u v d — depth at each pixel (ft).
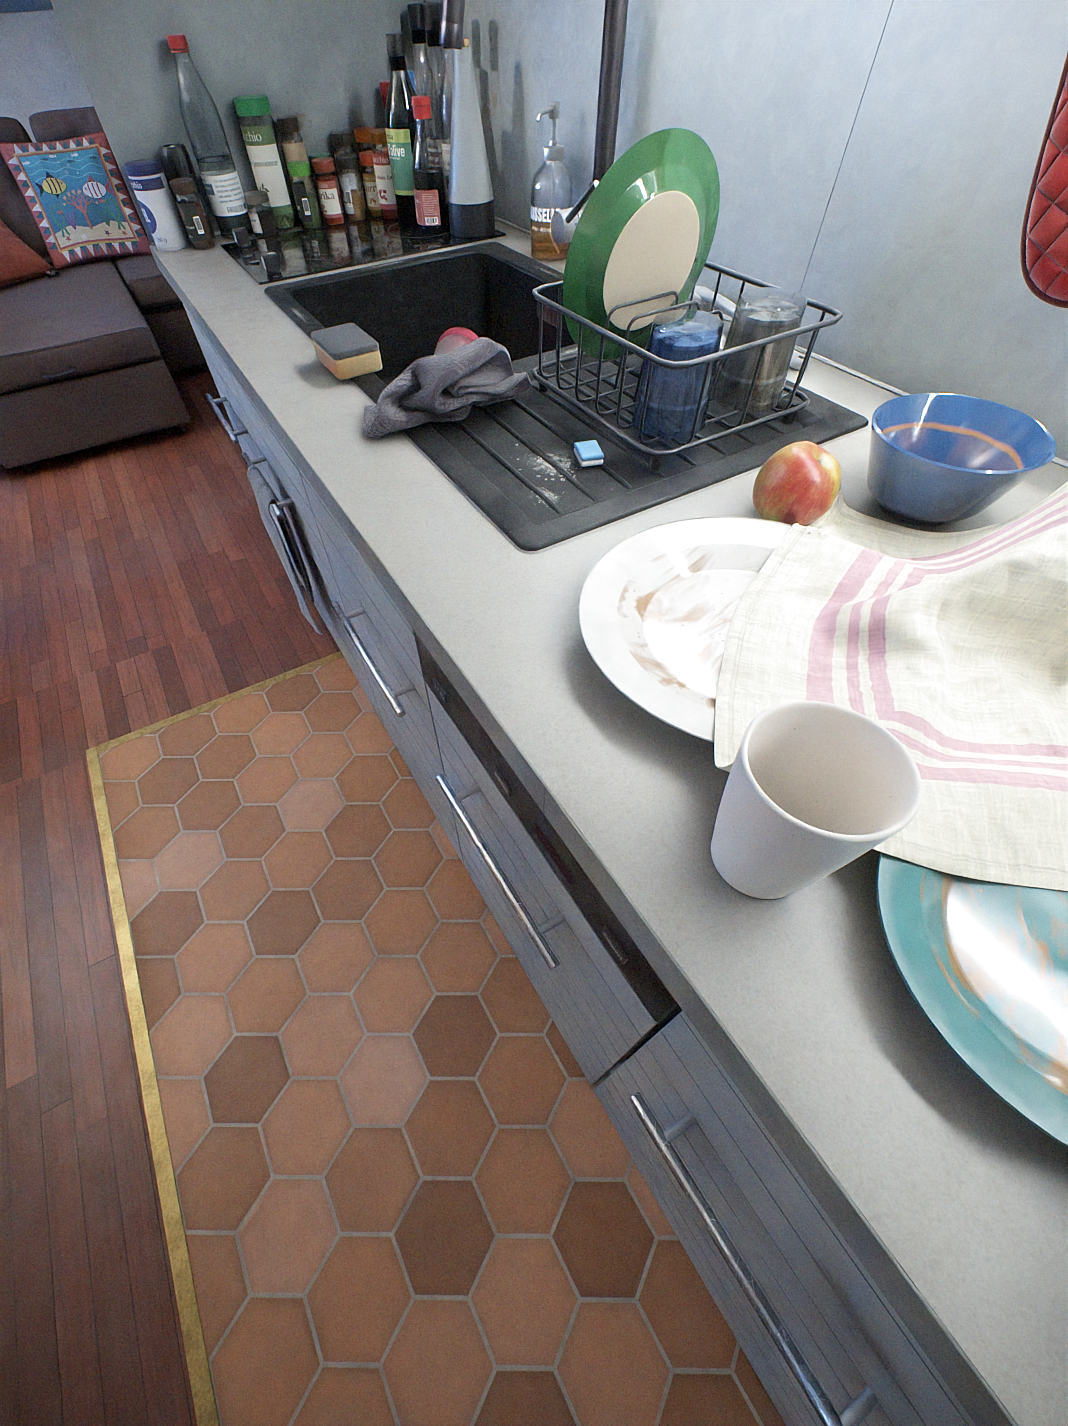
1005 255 1.874
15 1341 2.883
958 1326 0.758
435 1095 3.455
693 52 2.443
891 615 1.371
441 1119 3.382
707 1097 1.407
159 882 4.320
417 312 3.650
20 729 5.247
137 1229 3.127
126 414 7.886
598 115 2.749
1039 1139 0.873
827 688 1.376
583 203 2.803
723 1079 1.258
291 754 4.987
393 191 3.937
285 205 3.944
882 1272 0.838
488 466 2.111
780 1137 0.954
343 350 2.433
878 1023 0.973
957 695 1.360
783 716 0.966
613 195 1.888
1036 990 0.979
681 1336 2.823
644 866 1.152
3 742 5.163
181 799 4.749
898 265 2.135
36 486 7.768
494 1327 2.861
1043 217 1.600
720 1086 1.293
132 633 5.969
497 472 2.084
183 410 8.186
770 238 2.491
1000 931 1.039
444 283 3.613
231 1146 3.335
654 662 1.446
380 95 3.954
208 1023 3.730
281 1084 3.513
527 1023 3.673
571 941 1.980
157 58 3.387
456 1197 3.167
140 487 7.672
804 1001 0.997
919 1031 0.964
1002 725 1.309
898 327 2.219
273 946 4.011
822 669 1.420
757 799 0.863
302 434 2.265
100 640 5.921
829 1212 0.910
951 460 1.839
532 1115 3.380
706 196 2.043
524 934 2.809
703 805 1.230
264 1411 2.718
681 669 1.440
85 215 8.568
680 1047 1.426
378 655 3.115
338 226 4.015
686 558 1.663
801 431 2.121
